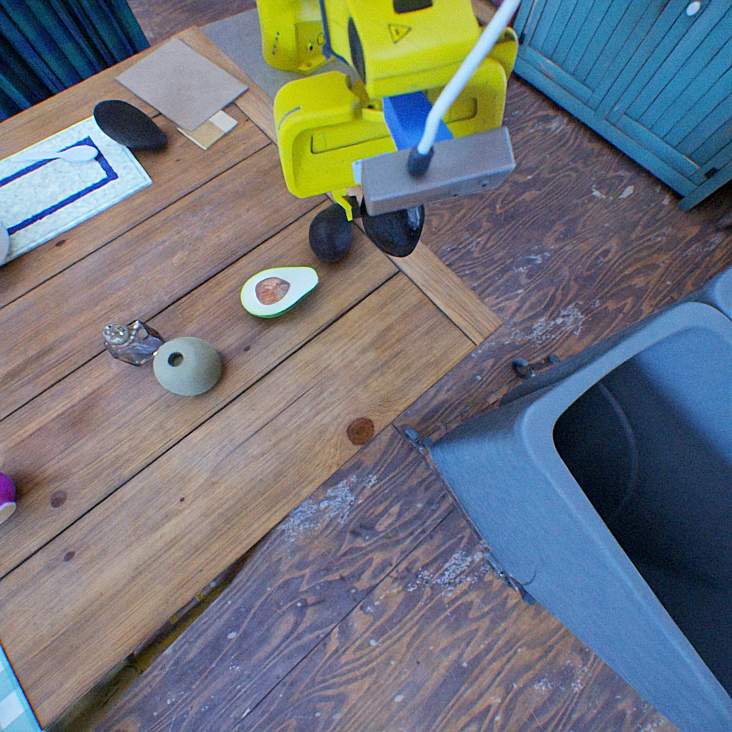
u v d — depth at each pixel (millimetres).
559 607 592
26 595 386
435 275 508
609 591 359
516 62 1589
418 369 466
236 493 419
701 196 1373
